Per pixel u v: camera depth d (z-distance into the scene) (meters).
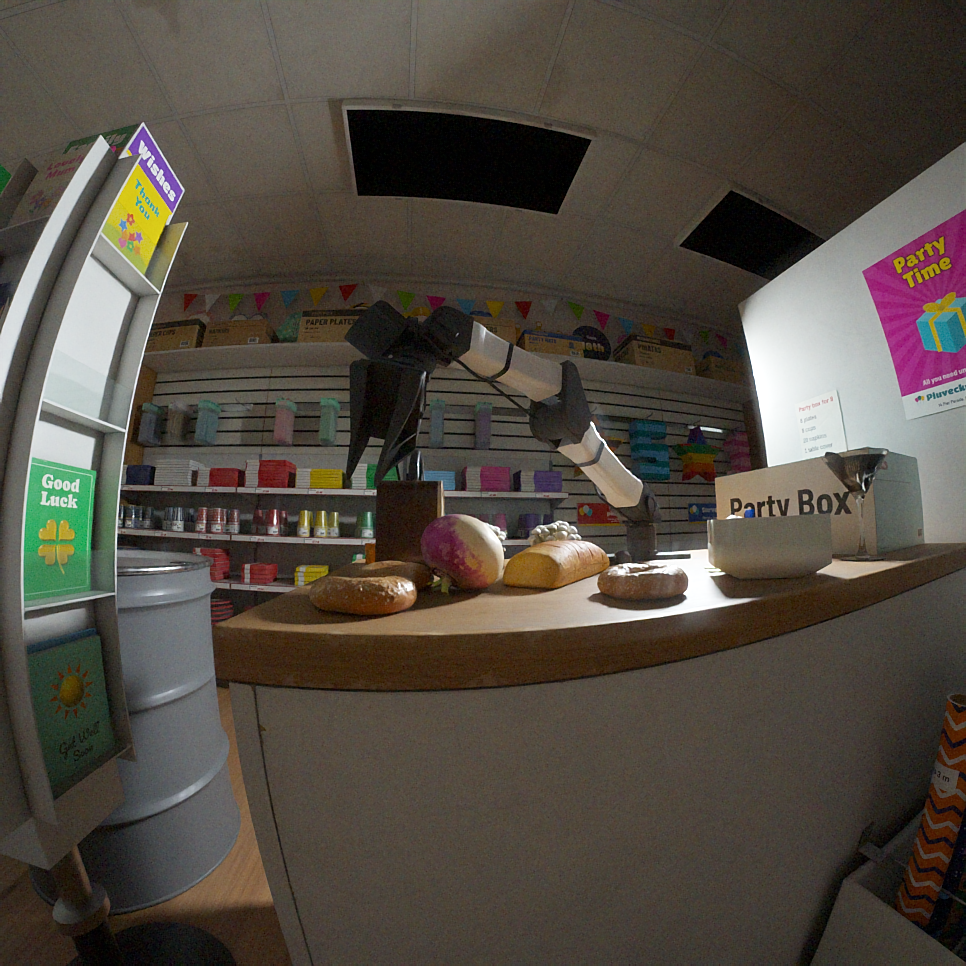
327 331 2.082
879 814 0.262
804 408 0.841
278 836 0.179
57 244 0.253
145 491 1.976
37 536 0.277
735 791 0.232
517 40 0.905
